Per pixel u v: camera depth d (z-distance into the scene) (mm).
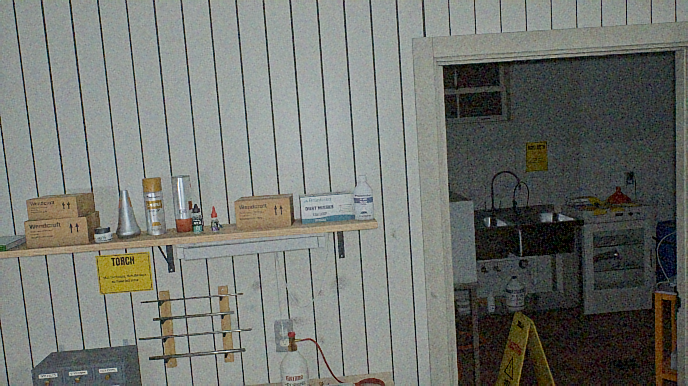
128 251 2226
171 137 2193
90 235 2032
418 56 2206
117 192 2200
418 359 2350
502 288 5689
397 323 2328
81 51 2138
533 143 5557
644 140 5630
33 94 2143
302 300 2292
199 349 2285
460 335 5026
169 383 2291
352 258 2288
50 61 2135
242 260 2260
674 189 5702
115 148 2183
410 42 2216
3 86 2132
